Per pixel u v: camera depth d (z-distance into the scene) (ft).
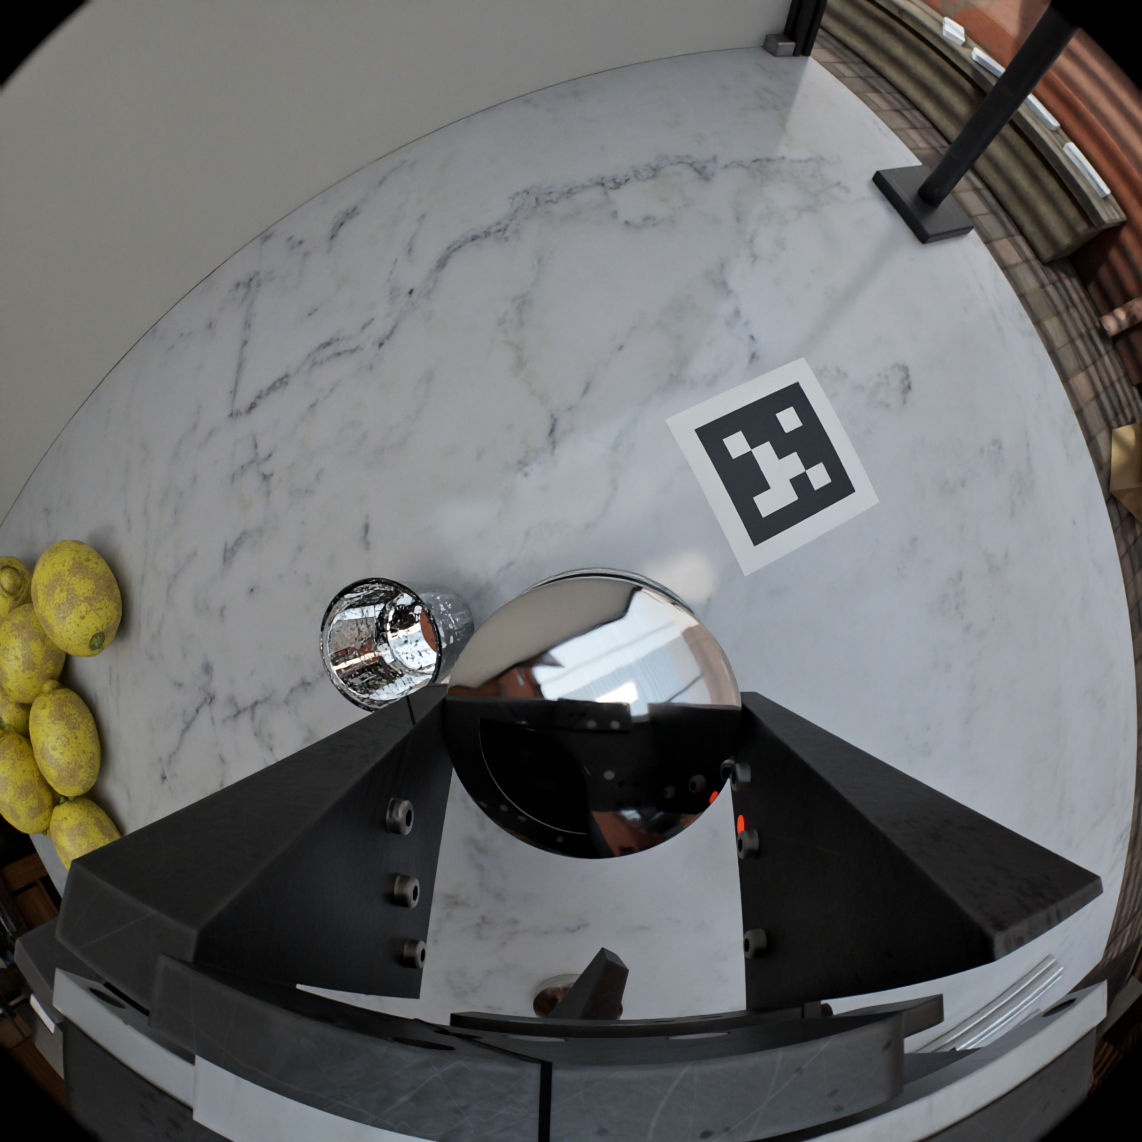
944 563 0.803
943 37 2.100
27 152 0.250
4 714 0.768
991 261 0.778
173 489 0.940
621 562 0.856
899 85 3.407
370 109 0.740
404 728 0.282
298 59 0.516
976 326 0.789
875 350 0.814
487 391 0.876
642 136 0.850
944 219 0.752
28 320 0.598
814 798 0.220
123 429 0.962
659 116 0.847
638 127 0.851
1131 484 2.975
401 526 0.889
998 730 0.786
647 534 0.853
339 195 0.910
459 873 0.881
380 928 0.208
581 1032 0.173
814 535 0.827
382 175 0.900
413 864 0.270
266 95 0.561
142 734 0.956
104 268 0.677
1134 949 2.861
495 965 0.876
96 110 0.311
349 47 0.547
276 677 0.913
